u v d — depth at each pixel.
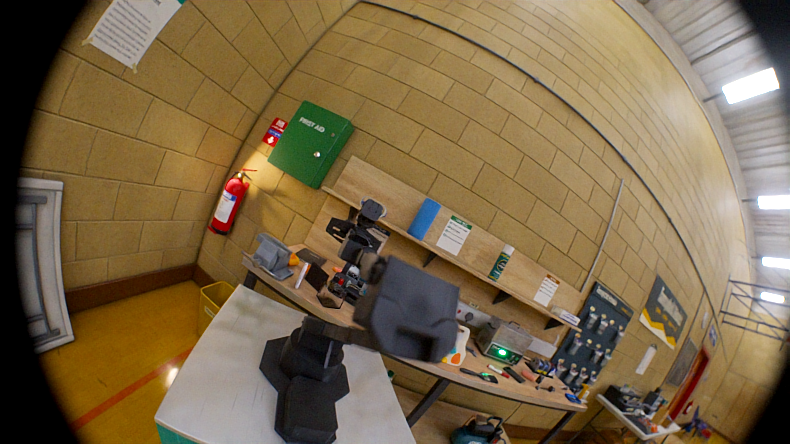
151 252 0.837
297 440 0.232
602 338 1.461
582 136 1.433
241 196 1.242
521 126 1.408
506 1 1.380
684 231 1.538
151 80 0.438
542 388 0.920
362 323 0.176
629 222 1.474
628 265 1.484
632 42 1.461
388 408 0.426
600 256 1.462
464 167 1.396
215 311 0.935
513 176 1.415
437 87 1.376
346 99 1.352
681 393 1.932
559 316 1.282
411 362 0.778
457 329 0.204
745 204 1.791
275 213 1.349
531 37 1.397
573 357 1.449
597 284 1.435
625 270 1.483
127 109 0.390
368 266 0.210
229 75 0.868
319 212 1.343
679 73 1.516
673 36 1.477
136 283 0.726
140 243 0.732
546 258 1.437
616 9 1.446
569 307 1.435
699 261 1.583
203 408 0.179
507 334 1.105
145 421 0.278
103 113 0.274
